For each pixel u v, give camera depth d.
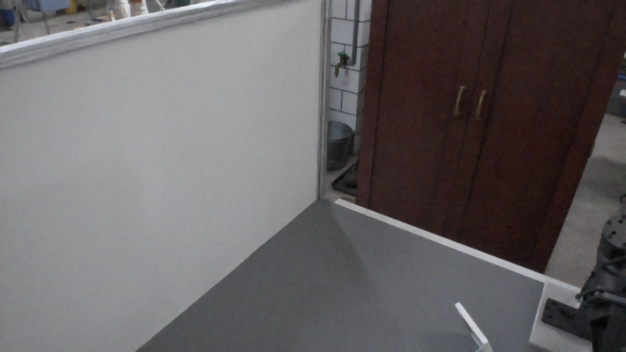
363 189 2.126
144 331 0.846
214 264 0.982
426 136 1.824
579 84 1.413
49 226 0.607
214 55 0.788
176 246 0.856
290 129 1.082
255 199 1.044
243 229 1.039
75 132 0.601
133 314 0.806
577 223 2.415
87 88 0.597
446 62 1.640
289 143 1.098
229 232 0.994
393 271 1.060
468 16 1.514
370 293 0.995
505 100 1.578
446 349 0.863
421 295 0.992
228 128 0.884
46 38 0.519
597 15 1.296
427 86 1.725
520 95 1.540
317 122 1.185
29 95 0.529
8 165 0.531
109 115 0.641
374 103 1.884
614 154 3.190
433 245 1.148
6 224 0.550
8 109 0.511
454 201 1.874
